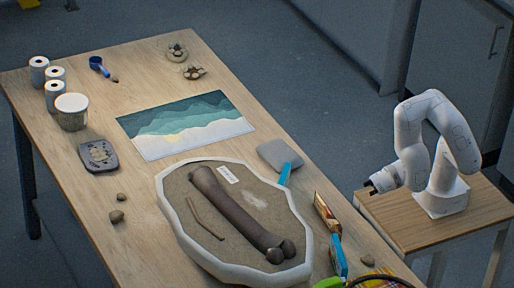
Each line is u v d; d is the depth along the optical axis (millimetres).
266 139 3311
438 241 2967
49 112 3352
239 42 5250
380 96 4929
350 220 3018
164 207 2828
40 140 3230
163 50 3700
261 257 2689
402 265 2879
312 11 5296
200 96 3480
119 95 3456
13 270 3842
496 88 4209
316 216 3023
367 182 2945
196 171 2908
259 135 3326
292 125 4699
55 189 3897
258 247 2705
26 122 3301
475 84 4318
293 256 2694
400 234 2978
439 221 3035
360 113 4811
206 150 3244
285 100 4857
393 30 4684
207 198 2862
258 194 2893
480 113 4342
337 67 5119
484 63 4225
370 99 4910
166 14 5428
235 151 3249
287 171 3065
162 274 2789
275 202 2870
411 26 4733
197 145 3260
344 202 3083
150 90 3491
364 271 2850
